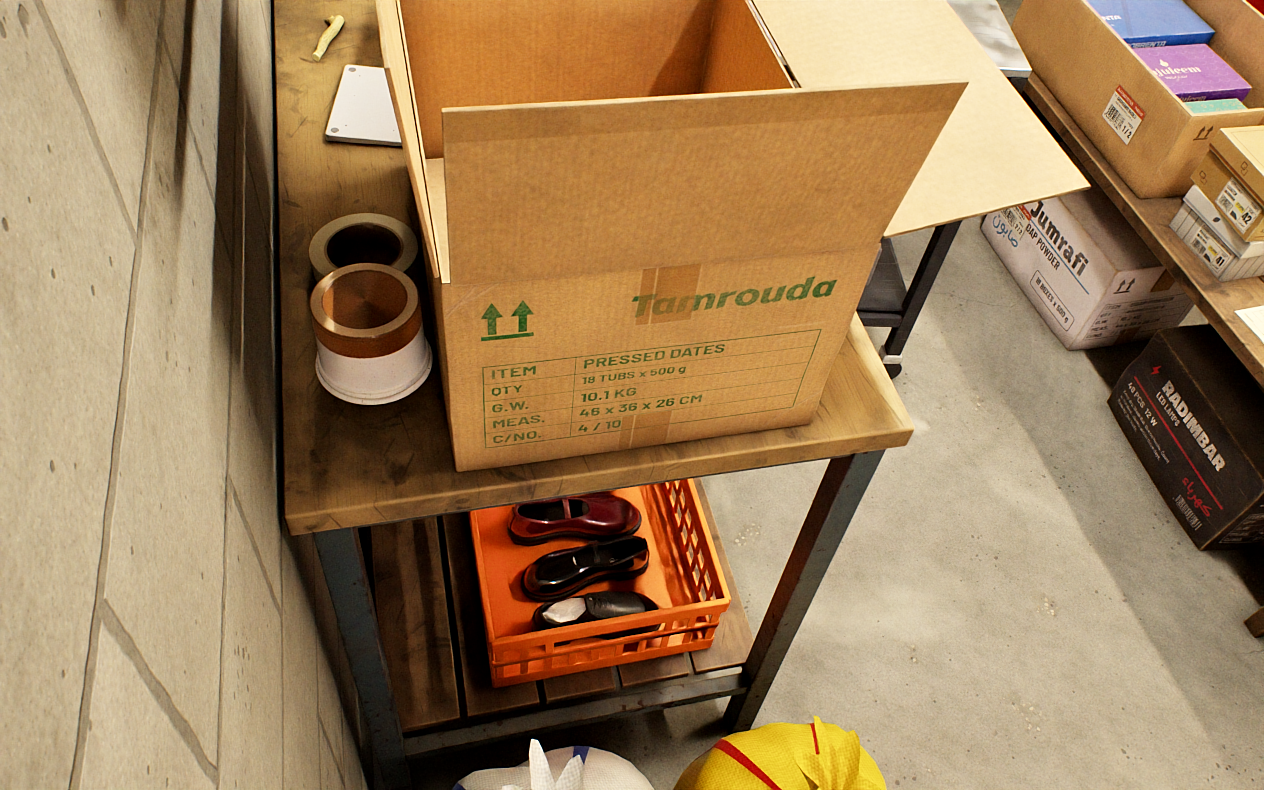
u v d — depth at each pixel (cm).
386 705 125.4
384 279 92.2
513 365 82.2
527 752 161.8
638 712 150.1
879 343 228.6
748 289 81.7
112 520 42.1
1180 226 195.8
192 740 51.0
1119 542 199.9
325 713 105.7
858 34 97.6
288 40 133.5
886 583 188.4
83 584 37.9
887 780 164.8
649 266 76.3
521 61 112.4
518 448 91.4
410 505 90.7
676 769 162.4
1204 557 199.7
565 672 148.1
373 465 92.0
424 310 105.0
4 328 33.4
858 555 191.7
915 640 181.5
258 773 66.8
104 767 38.1
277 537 86.5
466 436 88.2
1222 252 187.5
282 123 122.3
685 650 152.5
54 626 34.7
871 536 194.8
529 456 92.8
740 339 86.6
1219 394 195.4
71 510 37.5
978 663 179.9
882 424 101.2
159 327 54.0
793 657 176.9
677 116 62.6
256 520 77.0
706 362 88.0
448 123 58.9
